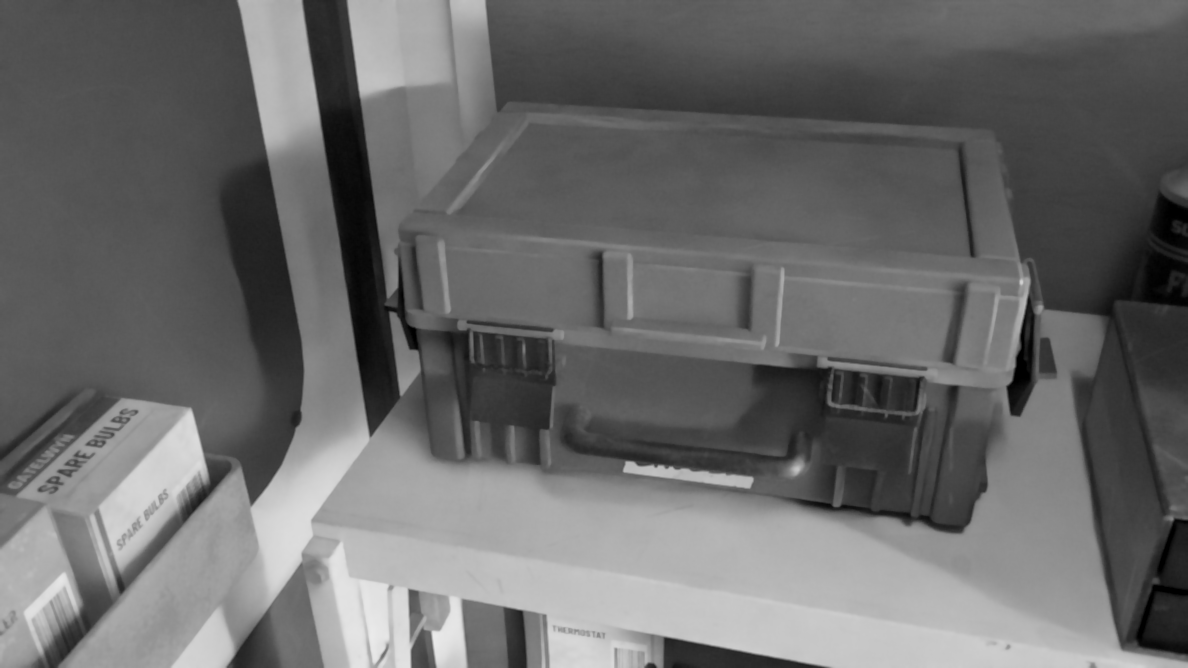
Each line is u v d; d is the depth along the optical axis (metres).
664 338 0.645
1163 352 0.679
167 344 0.736
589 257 0.647
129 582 0.585
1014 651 0.620
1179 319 0.712
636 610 0.683
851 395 0.639
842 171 0.743
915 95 0.872
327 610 0.735
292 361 0.900
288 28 0.823
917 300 0.611
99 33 0.639
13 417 0.609
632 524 0.711
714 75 0.906
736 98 0.913
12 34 0.577
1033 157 0.876
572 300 0.663
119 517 0.571
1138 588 0.592
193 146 0.738
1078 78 0.831
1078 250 0.912
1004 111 0.861
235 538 0.654
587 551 0.691
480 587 0.710
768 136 0.798
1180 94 0.819
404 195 0.988
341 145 0.918
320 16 0.864
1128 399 0.664
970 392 0.636
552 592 0.694
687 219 0.685
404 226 0.668
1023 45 0.828
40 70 0.598
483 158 0.756
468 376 0.714
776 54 0.882
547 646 1.172
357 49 0.894
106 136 0.655
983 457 0.658
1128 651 0.609
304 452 0.926
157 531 0.605
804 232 0.665
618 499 0.733
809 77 0.886
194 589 0.618
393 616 0.749
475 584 0.709
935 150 0.771
